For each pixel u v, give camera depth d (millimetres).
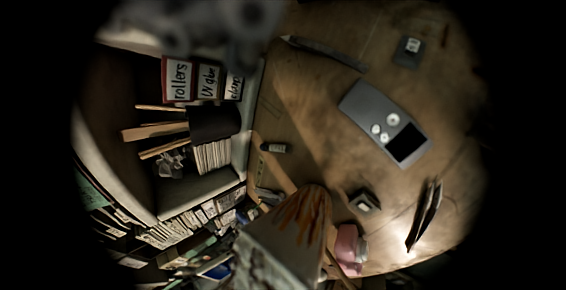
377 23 63
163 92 85
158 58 114
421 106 59
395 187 82
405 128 65
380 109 76
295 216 81
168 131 114
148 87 144
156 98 168
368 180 102
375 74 81
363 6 64
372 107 80
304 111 140
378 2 54
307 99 134
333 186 131
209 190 192
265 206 255
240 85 168
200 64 109
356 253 84
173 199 139
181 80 96
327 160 132
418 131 57
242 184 275
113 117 58
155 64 137
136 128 77
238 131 203
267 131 191
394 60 64
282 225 70
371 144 96
